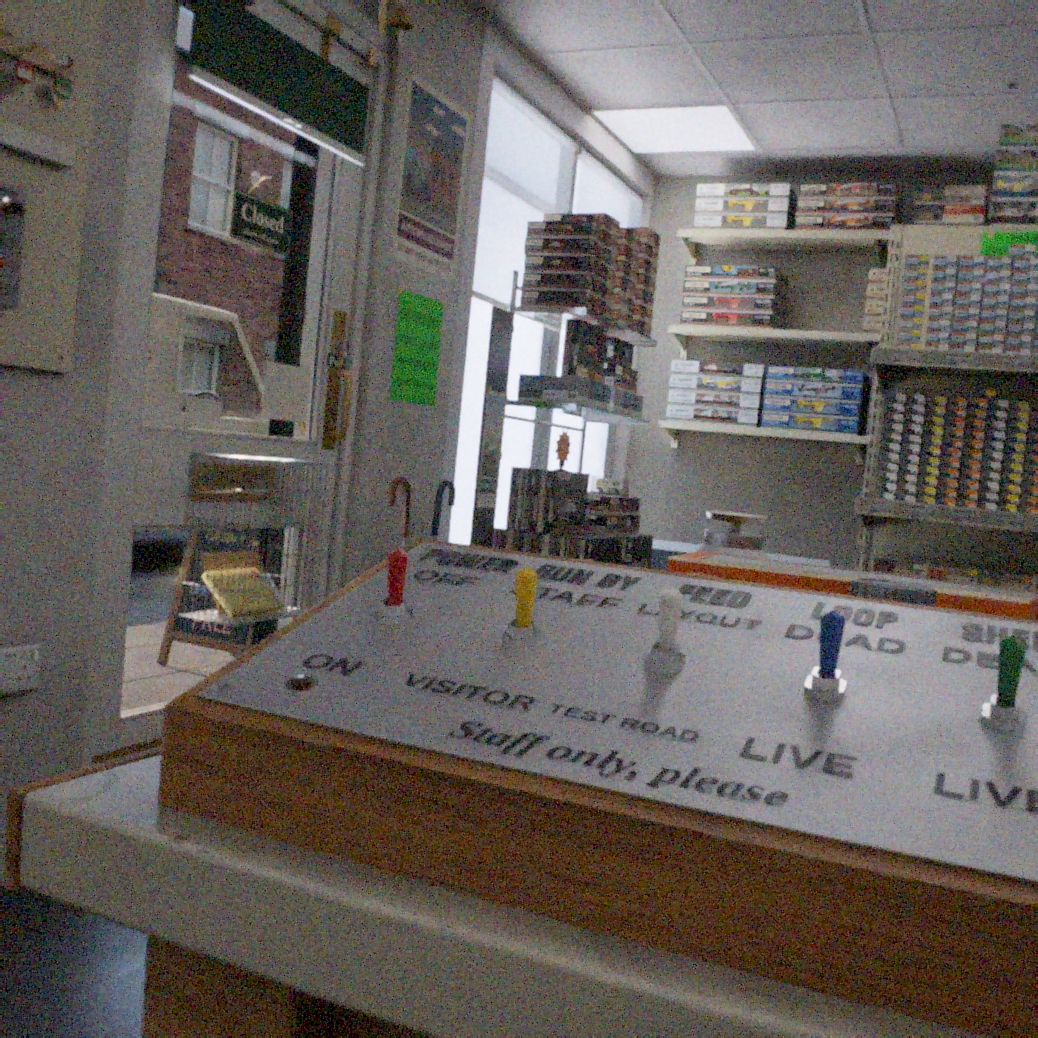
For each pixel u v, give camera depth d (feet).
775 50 11.727
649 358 17.362
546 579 1.261
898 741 0.896
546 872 0.852
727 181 16.798
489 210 12.440
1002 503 8.212
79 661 7.385
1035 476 8.107
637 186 16.685
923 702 0.955
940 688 0.978
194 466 8.467
